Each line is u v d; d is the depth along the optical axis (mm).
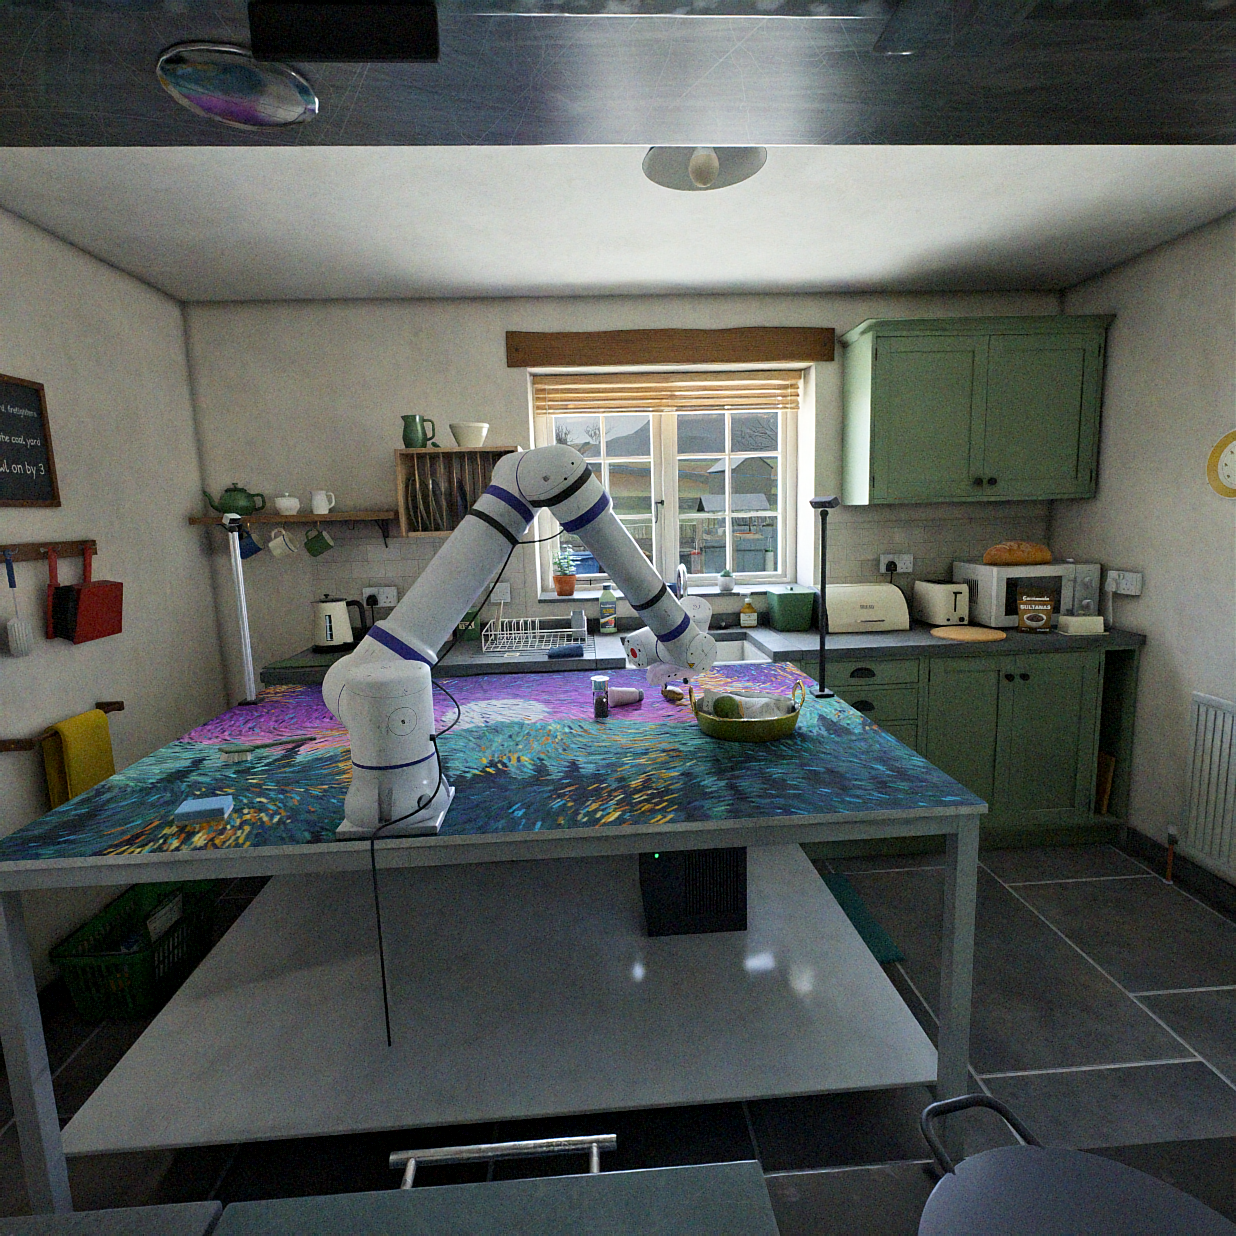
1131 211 2330
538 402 3276
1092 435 2985
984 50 254
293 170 1888
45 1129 1349
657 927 2036
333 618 2937
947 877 1425
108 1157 1642
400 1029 1702
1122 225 2449
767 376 3313
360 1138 1673
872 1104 1724
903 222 2366
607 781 1535
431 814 1332
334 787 1548
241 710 2202
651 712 2046
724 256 2637
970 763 2864
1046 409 2965
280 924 2160
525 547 3217
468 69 285
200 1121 1457
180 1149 1657
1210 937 2331
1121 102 323
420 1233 542
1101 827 2982
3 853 1280
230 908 2686
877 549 3310
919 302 3165
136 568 2613
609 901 2233
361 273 2700
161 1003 2155
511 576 3224
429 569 1538
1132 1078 1777
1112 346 2915
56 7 223
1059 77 302
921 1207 581
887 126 338
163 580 2778
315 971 1930
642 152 1850
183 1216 568
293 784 1572
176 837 1324
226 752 1684
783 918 2112
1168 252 2623
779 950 1961
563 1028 1689
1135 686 2850
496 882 2369
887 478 2967
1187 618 2602
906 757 1624
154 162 1823
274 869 1294
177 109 306
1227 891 2465
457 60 279
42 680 2141
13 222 2096
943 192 2145
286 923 2165
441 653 2859
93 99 297
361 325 3037
